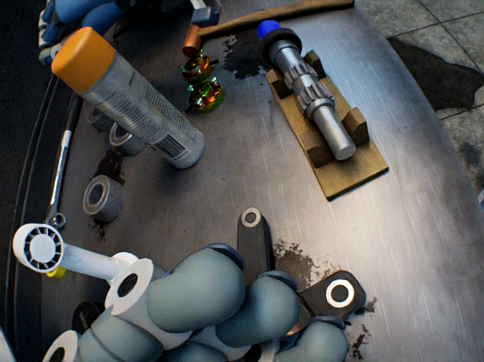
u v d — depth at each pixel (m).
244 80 0.481
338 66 0.417
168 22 0.682
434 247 0.279
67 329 0.441
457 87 1.217
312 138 0.327
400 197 0.315
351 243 0.320
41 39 0.366
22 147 0.591
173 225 0.427
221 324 0.107
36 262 0.306
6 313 0.429
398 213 0.309
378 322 0.275
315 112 0.335
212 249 0.096
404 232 0.299
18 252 0.296
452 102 1.205
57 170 0.591
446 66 1.278
